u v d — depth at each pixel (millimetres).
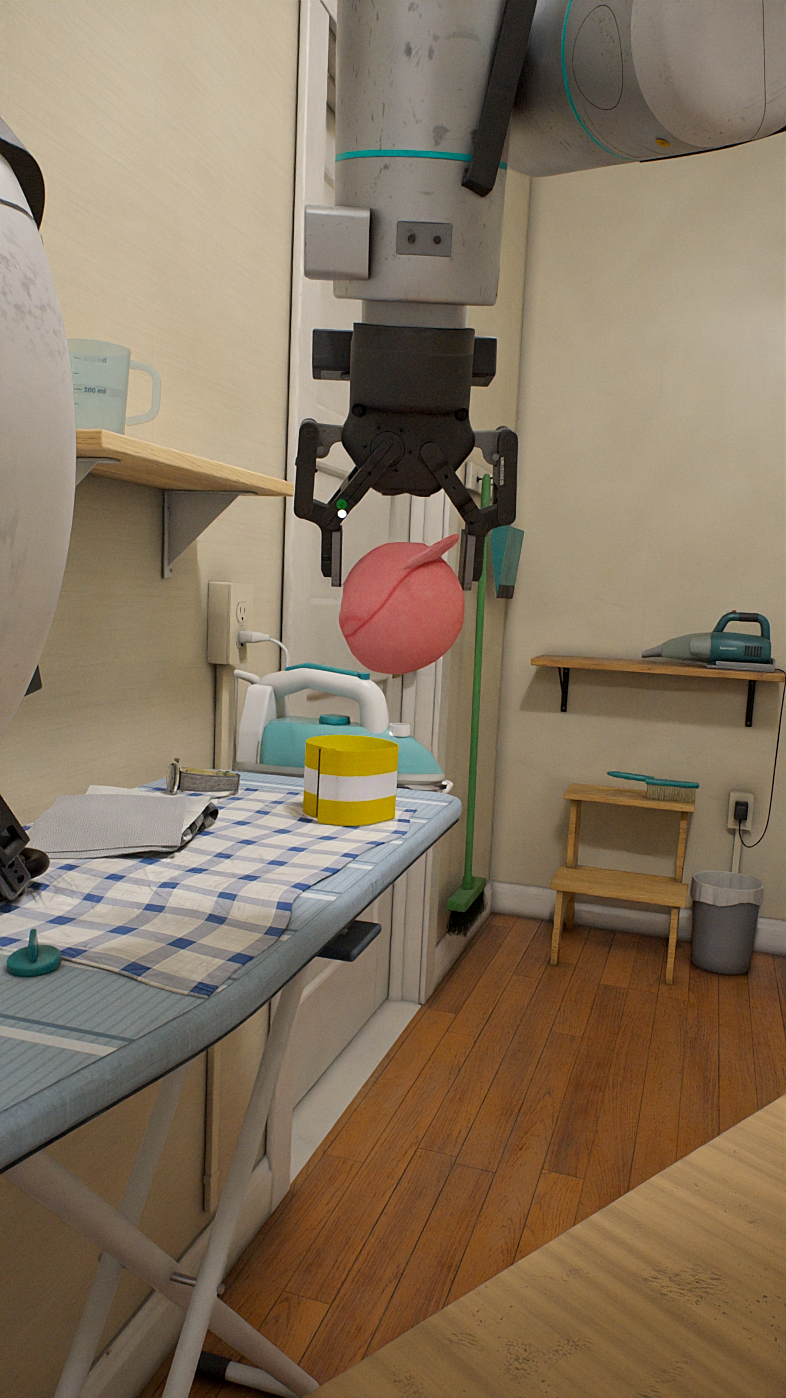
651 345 3110
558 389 3213
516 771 3393
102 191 1091
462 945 3061
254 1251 1656
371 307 572
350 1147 1973
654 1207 571
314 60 1530
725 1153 630
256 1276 1597
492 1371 446
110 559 1161
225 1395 1363
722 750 3174
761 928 3179
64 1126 462
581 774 3324
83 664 1128
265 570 1559
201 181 1284
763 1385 446
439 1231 1729
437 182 521
